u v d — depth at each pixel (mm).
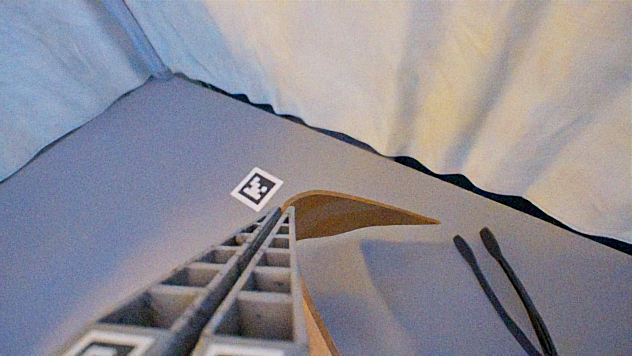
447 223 467
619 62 264
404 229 471
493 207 472
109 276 496
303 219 299
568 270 395
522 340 340
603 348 335
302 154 614
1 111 676
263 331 77
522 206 608
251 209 543
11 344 444
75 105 786
